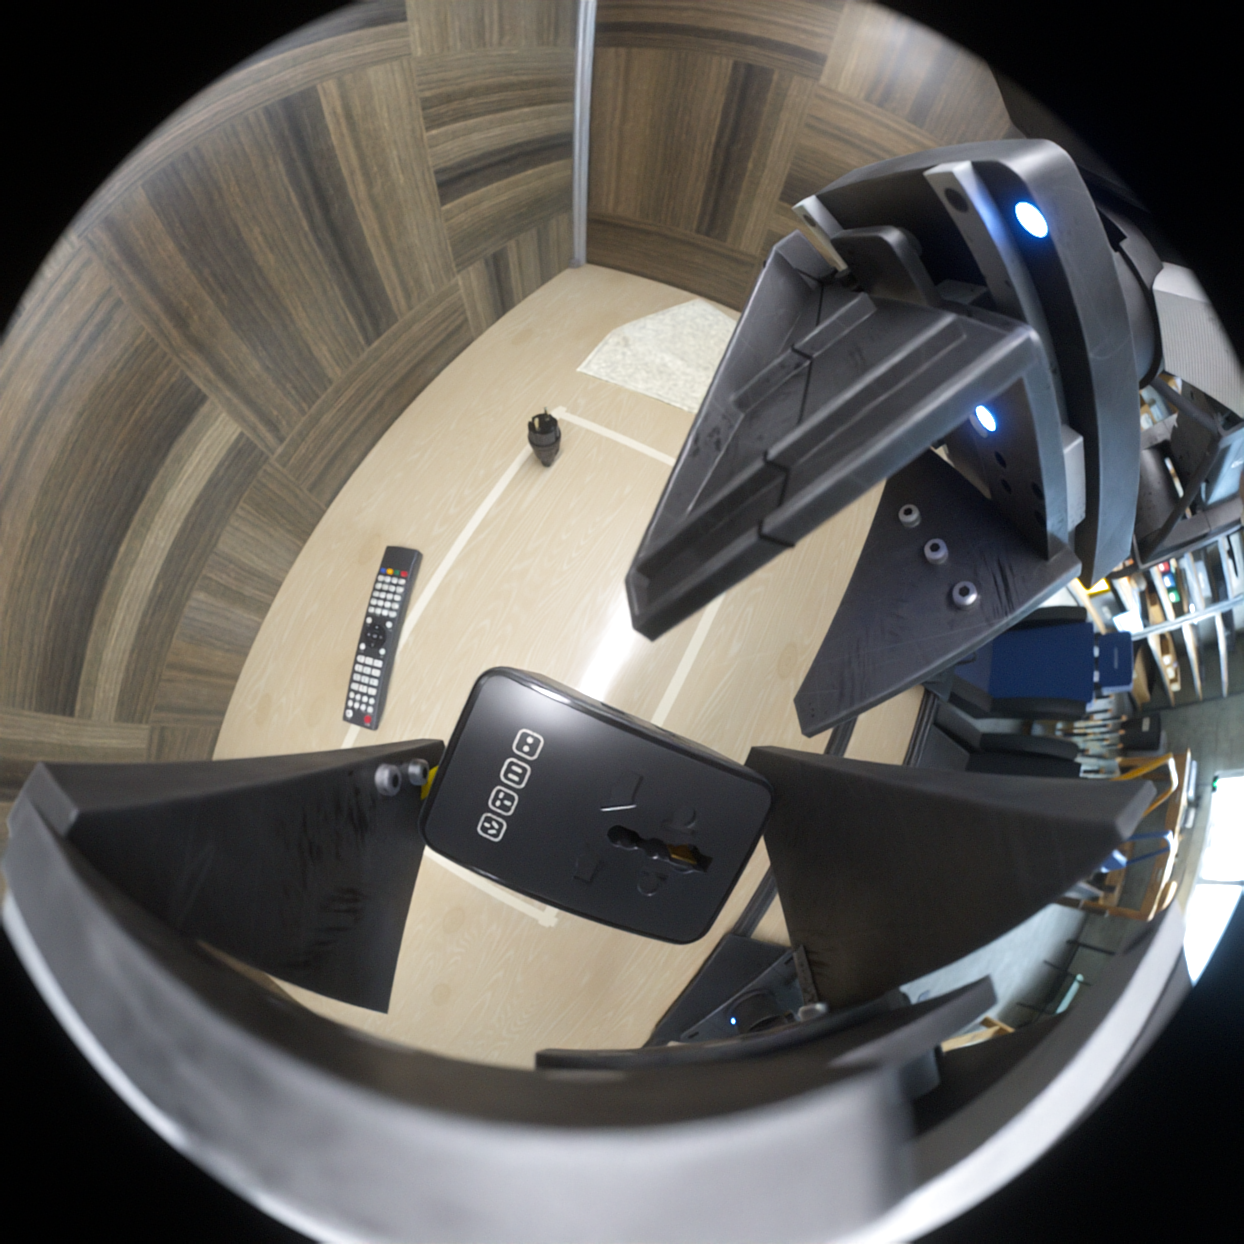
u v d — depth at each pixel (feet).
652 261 1.834
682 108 0.713
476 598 1.469
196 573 0.922
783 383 0.201
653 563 0.210
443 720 1.367
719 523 0.189
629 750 0.273
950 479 0.252
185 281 0.309
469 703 0.271
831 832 0.199
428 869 1.238
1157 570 2.527
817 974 0.168
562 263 1.899
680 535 0.196
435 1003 1.086
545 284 1.925
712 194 1.222
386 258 0.930
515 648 1.439
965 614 0.211
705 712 1.429
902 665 0.241
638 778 0.278
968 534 0.226
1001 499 0.194
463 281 1.379
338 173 0.445
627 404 1.704
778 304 0.215
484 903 1.226
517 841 0.259
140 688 0.744
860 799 0.177
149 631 0.755
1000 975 3.394
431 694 1.383
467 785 0.262
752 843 0.269
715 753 0.334
